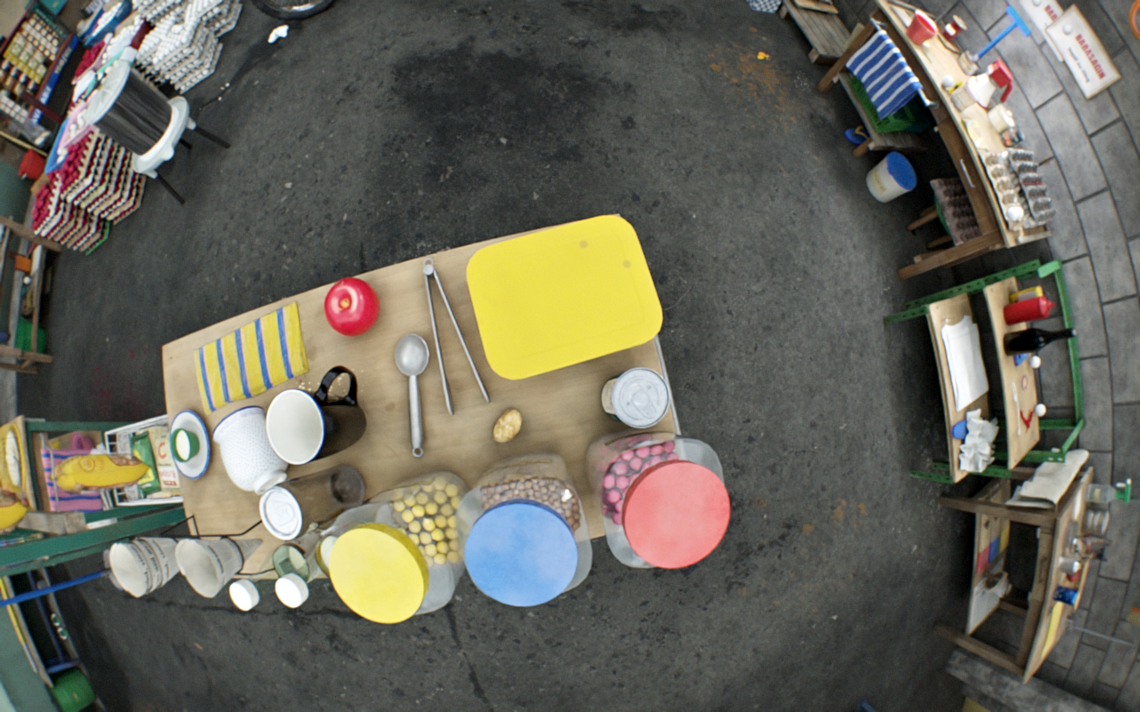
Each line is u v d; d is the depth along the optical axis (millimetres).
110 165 1028
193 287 1268
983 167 819
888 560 1244
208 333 535
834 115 1503
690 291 1347
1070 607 542
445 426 538
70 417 1124
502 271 489
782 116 1476
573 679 1152
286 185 1340
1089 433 676
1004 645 913
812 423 1307
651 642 1183
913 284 1407
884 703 1133
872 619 1206
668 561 320
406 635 1147
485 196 1360
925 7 972
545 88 1433
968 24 802
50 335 1166
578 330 484
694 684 1159
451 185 1361
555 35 1479
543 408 547
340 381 538
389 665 1123
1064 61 434
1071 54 382
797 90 1508
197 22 1156
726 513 328
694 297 1345
